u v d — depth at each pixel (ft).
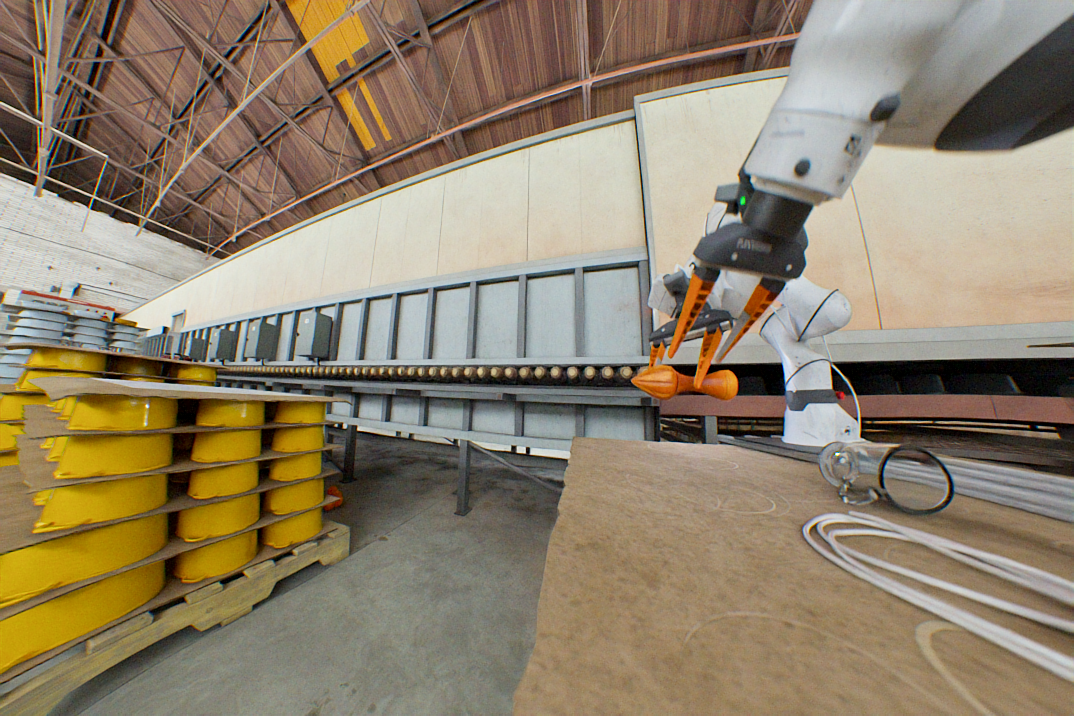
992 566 0.518
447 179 7.841
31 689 1.434
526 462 6.715
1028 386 4.580
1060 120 0.406
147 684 1.708
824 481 1.258
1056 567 0.542
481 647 2.633
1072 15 0.376
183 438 2.900
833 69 0.466
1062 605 0.443
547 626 0.480
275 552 3.135
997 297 3.043
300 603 2.920
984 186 3.238
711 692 0.334
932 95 0.464
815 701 0.294
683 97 5.316
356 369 6.391
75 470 1.703
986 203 3.207
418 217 8.044
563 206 6.311
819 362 1.968
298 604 2.898
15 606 1.462
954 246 3.273
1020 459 3.626
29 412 2.223
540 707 0.339
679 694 0.339
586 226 6.027
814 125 0.519
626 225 5.693
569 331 5.944
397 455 11.264
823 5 0.457
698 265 0.822
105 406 1.842
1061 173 3.041
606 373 4.286
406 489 7.306
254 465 3.050
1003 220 3.128
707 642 0.419
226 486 2.698
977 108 0.434
